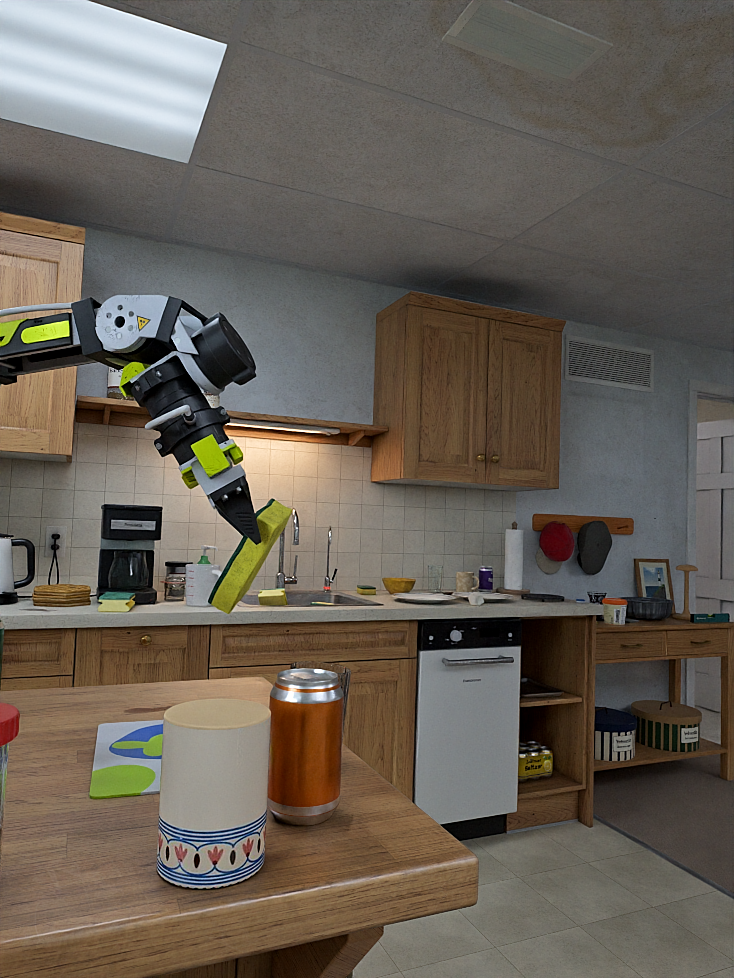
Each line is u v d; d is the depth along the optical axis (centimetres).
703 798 311.8
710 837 271.3
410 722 245.3
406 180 218.5
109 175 222.1
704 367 393.7
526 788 271.9
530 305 334.4
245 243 272.4
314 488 294.4
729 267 279.1
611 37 152.5
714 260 272.6
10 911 43.7
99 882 47.6
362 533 302.7
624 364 368.6
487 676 257.8
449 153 202.0
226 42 158.2
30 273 223.4
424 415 281.3
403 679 244.8
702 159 200.3
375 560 304.8
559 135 190.8
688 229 246.0
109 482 261.1
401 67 164.9
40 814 58.0
